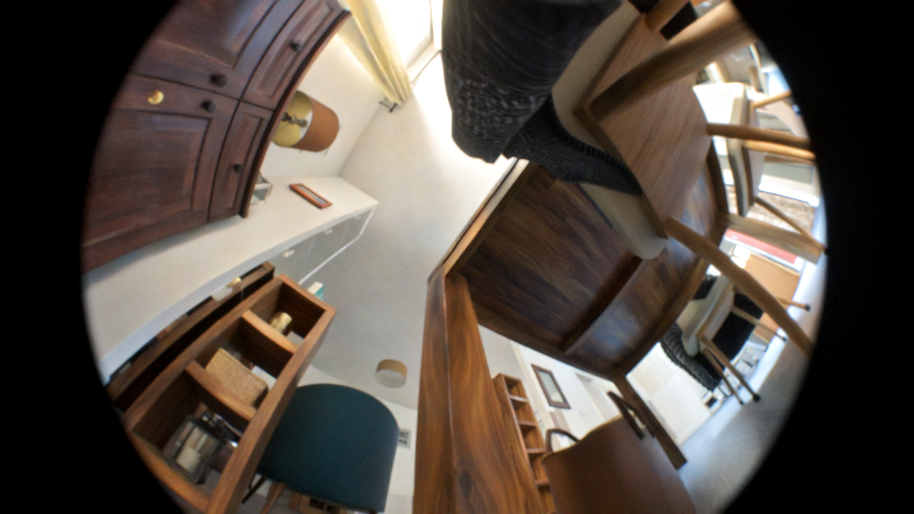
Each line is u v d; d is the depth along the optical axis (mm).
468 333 361
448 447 153
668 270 711
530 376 2238
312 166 1522
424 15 1164
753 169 219
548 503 888
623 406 173
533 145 184
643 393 2272
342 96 1239
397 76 1395
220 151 349
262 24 189
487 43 53
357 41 720
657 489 54
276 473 324
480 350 335
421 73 1800
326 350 3027
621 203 274
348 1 458
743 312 388
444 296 433
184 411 194
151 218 181
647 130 204
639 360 831
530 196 557
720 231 620
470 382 250
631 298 736
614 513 61
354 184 2187
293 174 1321
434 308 441
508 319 699
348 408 719
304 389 707
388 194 2263
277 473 326
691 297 704
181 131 181
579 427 1684
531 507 786
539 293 672
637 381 2514
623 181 161
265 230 703
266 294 665
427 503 112
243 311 526
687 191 241
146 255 188
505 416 1681
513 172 503
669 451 357
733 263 135
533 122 149
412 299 2752
